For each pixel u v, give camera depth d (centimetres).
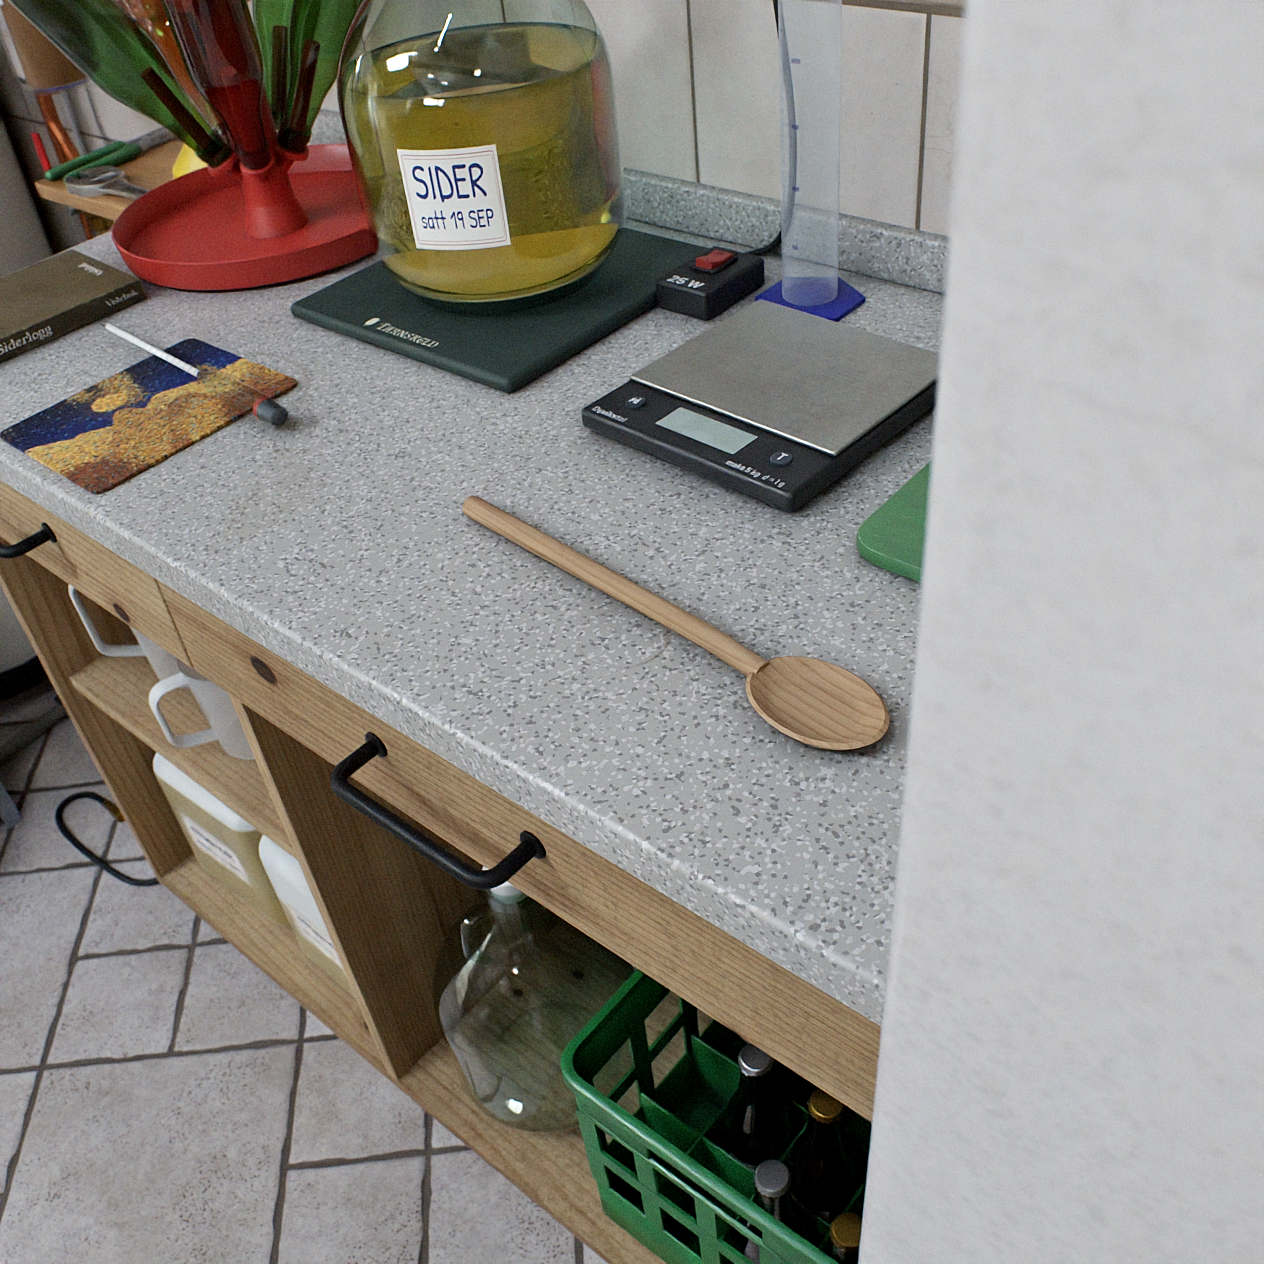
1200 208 16.4
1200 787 21.9
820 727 55.9
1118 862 24.3
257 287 101.8
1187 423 18.2
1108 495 19.8
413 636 64.2
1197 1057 25.9
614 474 74.5
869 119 87.1
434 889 118.3
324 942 128.3
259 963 138.9
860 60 84.9
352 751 74.6
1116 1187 30.7
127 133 157.0
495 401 82.8
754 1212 85.9
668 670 60.4
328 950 129.0
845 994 47.8
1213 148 15.8
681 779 54.8
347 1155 128.2
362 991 115.4
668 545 68.4
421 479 76.0
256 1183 126.5
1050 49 16.5
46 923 155.7
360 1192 124.9
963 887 28.1
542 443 78.1
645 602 62.4
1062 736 23.5
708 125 96.6
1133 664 21.4
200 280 100.4
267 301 99.3
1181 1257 30.5
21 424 86.2
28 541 90.6
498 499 73.5
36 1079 138.2
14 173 170.9
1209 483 18.5
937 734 25.8
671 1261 107.0
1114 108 16.4
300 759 97.5
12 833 168.6
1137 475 19.3
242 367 89.7
